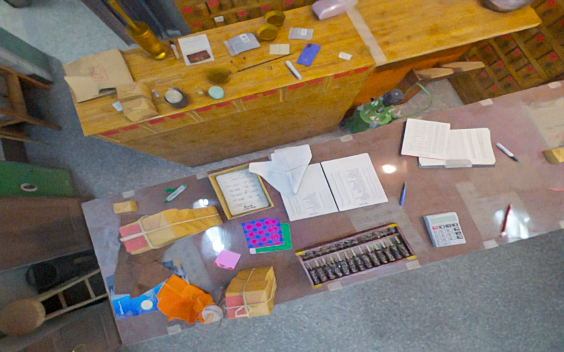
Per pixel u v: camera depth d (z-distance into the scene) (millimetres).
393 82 1255
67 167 1681
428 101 1708
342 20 848
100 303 1383
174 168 1662
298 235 625
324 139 1675
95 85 804
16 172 1321
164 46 845
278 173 633
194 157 1411
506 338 1433
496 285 1486
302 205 626
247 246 623
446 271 1506
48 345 1032
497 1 798
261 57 829
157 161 1674
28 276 1289
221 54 835
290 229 628
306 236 624
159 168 1665
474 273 1501
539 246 1520
